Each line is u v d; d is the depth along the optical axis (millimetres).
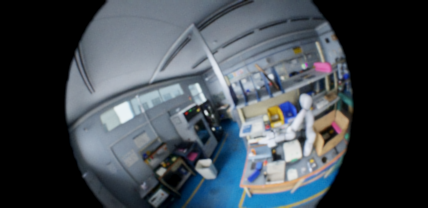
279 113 730
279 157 655
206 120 2837
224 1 547
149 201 604
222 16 894
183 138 2511
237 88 4022
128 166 989
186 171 1940
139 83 1683
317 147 261
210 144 2559
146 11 307
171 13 533
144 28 513
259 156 838
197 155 2041
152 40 804
